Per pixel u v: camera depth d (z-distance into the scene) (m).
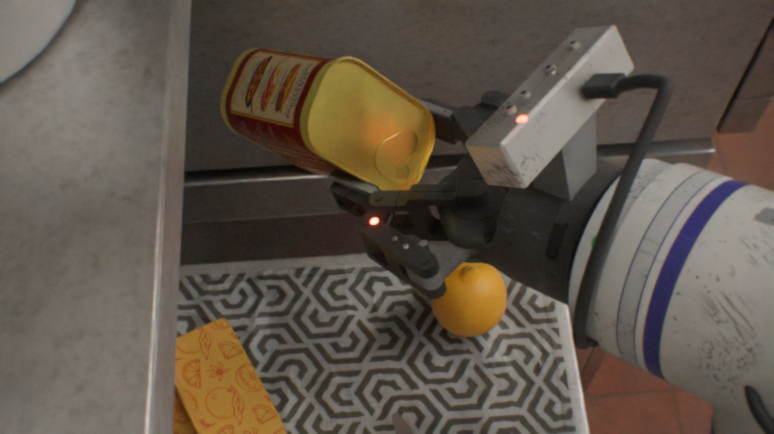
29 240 0.309
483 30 0.748
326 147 0.516
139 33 0.350
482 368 0.786
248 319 0.811
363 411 0.770
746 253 0.392
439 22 0.736
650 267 0.412
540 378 0.781
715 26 0.763
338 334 0.803
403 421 0.756
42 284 0.302
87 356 0.290
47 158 0.325
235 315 0.813
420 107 0.564
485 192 0.499
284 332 0.804
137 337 0.292
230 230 1.010
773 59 0.807
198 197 0.945
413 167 0.568
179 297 0.822
